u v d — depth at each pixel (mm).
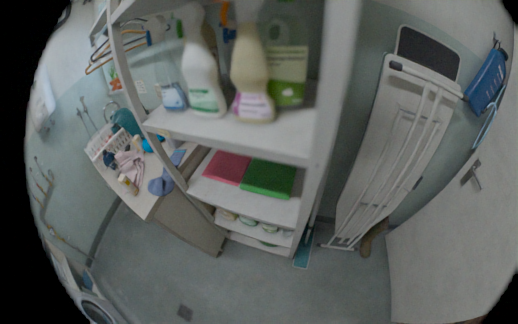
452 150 528
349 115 611
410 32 316
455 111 413
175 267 900
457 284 238
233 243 1149
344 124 645
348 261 1036
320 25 411
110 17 111
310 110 374
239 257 1065
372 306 705
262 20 436
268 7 399
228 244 1138
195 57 249
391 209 766
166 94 335
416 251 696
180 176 552
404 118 484
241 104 304
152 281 728
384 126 527
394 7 286
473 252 249
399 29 324
